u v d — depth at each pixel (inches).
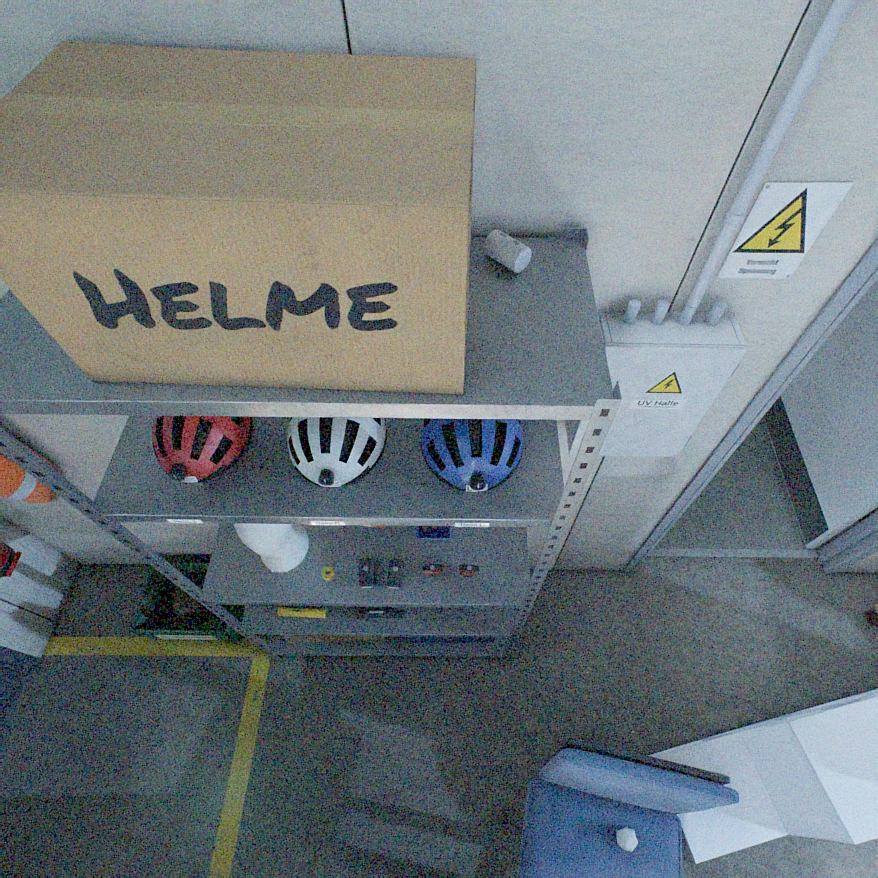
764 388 53.81
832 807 58.00
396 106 25.20
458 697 86.84
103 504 43.71
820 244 40.06
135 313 26.53
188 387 31.12
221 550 65.89
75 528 85.21
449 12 28.39
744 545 101.34
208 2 28.25
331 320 26.39
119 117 24.38
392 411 31.13
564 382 31.48
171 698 86.47
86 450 65.49
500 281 36.22
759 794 68.82
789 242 39.78
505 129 33.34
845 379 92.04
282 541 58.65
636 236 39.66
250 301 25.56
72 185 21.50
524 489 44.70
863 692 87.61
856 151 34.34
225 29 29.19
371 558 63.18
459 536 67.12
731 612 94.47
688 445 63.32
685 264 41.70
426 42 29.51
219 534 67.04
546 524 43.86
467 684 87.92
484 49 29.76
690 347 43.57
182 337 27.84
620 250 40.71
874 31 29.15
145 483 44.78
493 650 86.29
